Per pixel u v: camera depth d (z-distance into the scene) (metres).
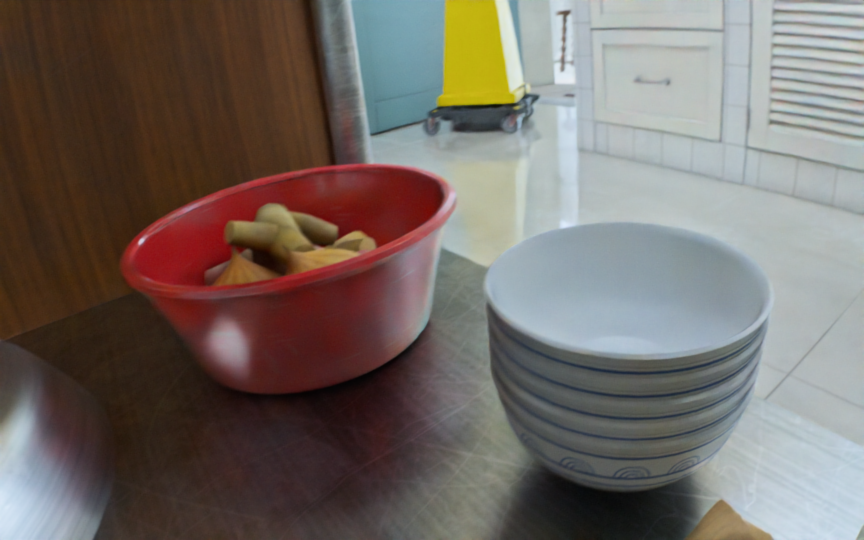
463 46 1.994
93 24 0.439
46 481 0.218
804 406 0.577
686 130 1.383
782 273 0.869
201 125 0.533
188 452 0.281
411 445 0.276
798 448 0.234
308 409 0.310
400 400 0.310
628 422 0.177
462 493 0.243
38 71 0.423
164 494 0.252
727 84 1.235
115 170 0.495
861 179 1.036
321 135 0.615
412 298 0.333
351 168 0.456
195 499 0.249
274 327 0.285
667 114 1.424
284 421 0.301
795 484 0.215
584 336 0.260
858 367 0.619
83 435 0.264
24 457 0.215
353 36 0.512
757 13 1.100
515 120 1.993
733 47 1.184
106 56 0.456
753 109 1.201
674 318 0.250
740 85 1.207
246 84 0.547
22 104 0.423
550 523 0.221
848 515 0.193
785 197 1.193
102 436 0.280
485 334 0.364
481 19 1.936
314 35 0.569
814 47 1.030
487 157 1.743
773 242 0.982
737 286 0.219
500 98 2.002
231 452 0.280
